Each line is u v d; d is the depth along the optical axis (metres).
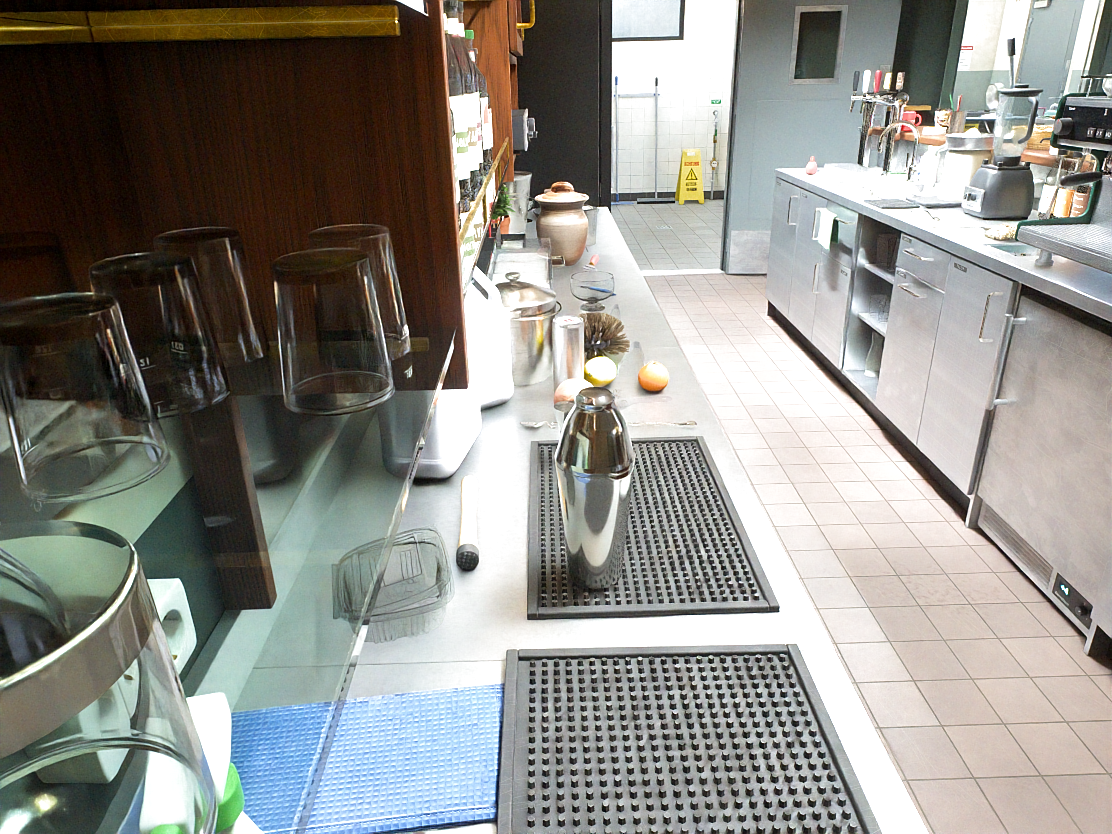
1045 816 1.634
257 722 0.724
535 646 0.819
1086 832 1.598
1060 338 2.141
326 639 0.836
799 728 0.698
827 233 3.640
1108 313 1.921
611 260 2.479
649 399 1.423
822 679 0.766
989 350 2.448
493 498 1.106
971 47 10.105
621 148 9.194
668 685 0.748
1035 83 9.403
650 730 0.704
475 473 1.176
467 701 0.742
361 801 0.642
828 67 5.466
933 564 2.462
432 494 1.120
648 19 10.044
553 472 1.167
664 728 0.704
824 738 0.695
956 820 1.629
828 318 3.830
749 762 0.671
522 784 0.652
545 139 3.373
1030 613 2.234
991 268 2.417
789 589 0.899
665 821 0.617
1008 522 2.408
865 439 3.294
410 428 1.114
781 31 5.258
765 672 0.763
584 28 3.203
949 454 2.710
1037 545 2.268
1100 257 1.969
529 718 0.714
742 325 4.789
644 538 0.996
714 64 8.852
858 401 3.668
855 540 2.596
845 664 2.060
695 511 1.052
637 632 0.836
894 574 2.419
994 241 2.616
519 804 0.634
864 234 3.460
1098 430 2.003
